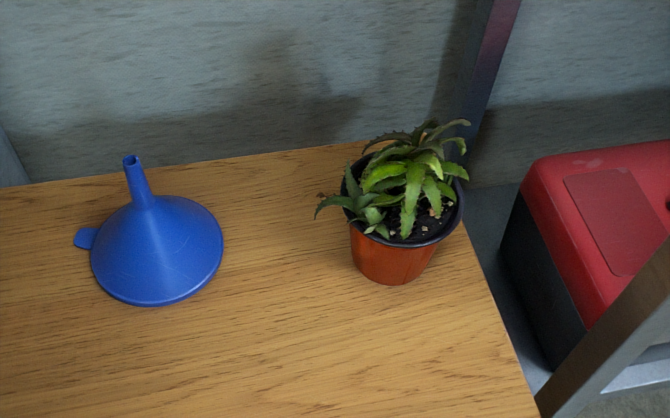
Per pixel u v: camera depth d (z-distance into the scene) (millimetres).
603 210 683
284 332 545
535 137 961
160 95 747
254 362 529
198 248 559
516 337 792
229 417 502
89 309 551
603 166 721
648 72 894
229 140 831
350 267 585
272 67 748
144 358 527
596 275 641
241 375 522
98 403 504
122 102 744
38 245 585
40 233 593
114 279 549
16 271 569
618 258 648
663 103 958
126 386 513
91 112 746
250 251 591
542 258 736
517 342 788
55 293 558
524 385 527
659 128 1009
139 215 525
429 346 543
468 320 559
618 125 980
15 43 653
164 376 519
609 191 698
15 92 701
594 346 564
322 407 510
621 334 521
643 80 906
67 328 540
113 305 554
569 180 705
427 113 868
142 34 675
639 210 684
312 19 705
